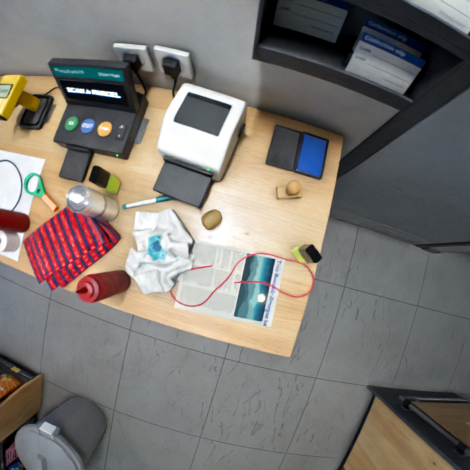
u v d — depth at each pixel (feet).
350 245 5.078
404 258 5.061
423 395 4.623
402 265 5.054
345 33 1.087
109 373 4.977
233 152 2.101
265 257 2.062
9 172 2.106
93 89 1.763
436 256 5.058
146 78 2.029
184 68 1.729
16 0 1.108
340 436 4.885
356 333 4.996
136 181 2.094
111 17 1.321
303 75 1.543
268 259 2.061
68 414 4.143
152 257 1.903
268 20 1.094
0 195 2.097
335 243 5.081
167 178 1.909
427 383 4.921
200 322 2.042
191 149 1.745
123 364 4.986
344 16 0.933
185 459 4.877
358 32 1.048
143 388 4.962
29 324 5.024
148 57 1.661
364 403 4.919
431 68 0.863
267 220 2.076
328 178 2.090
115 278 1.779
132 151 2.106
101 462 4.865
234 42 1.408
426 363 4.946
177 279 2.027
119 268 2.063
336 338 4.995
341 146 2.102
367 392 4.931
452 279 5.031
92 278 1.510
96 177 1.708
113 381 4.968
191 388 4.961
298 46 1.086
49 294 5.054
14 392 3.942
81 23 1.385
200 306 2.047
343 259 5.066
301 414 4.922
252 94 1.941
